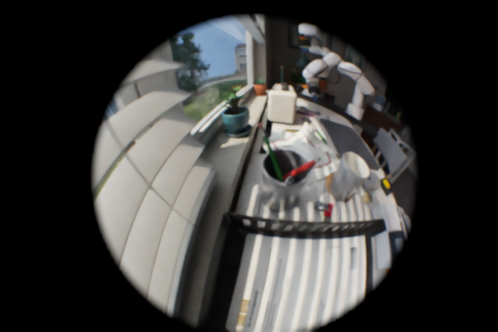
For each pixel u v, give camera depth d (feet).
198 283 0.404
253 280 0.516
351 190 0.684
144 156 0.282
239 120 0.984
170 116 0.403
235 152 1.006
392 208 0.540
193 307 0.295
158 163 0.310
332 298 0.354
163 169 0.414
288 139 1.327
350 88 3.647
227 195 0.756
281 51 3.274
